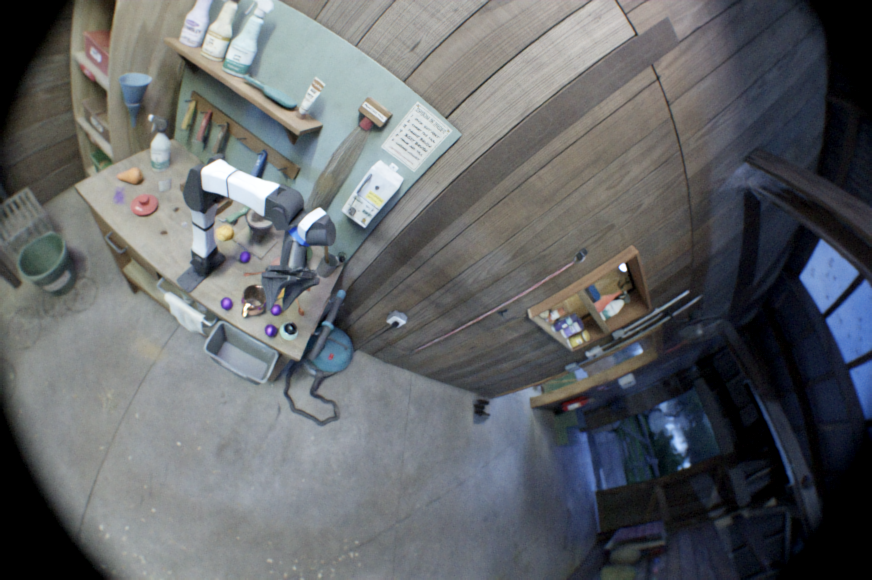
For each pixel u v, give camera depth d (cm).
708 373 229.0
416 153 70.3
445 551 92.7
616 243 92.4
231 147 62.8
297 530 59.0
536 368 188.2
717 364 221.1
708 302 126.5
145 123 35.4
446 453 162.8
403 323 131.1
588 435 392.4
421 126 64.0
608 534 172.4
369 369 169.0
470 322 132.5
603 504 232.0
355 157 69.7
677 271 102.6
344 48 45.5
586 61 45.3
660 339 162.0
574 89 52.5
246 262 66.8
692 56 30.9
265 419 92.6
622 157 65.3
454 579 74.4
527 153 69.7
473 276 110.2
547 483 212.1
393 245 99.0
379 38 45.4
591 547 158.9
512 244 96.5
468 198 83.0
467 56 49.6
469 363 177.9
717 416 170.4
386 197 71.0
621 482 385.8
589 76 48.4
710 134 47.9
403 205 85.9
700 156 55.7
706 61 29.4
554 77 51.1
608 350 167.0
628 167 67.4
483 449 191.2
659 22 27.8
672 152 58.7
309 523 66.2
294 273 41.9
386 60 50.5
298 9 34.5
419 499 118.3
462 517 123.6
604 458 388.7
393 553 76.2
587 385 253.8
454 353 165.5
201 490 41.2
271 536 47.8
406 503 110.7
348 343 131.0
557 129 62.7
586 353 166.7
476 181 78.2
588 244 94.1
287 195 38.2
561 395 274.3
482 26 42.7
